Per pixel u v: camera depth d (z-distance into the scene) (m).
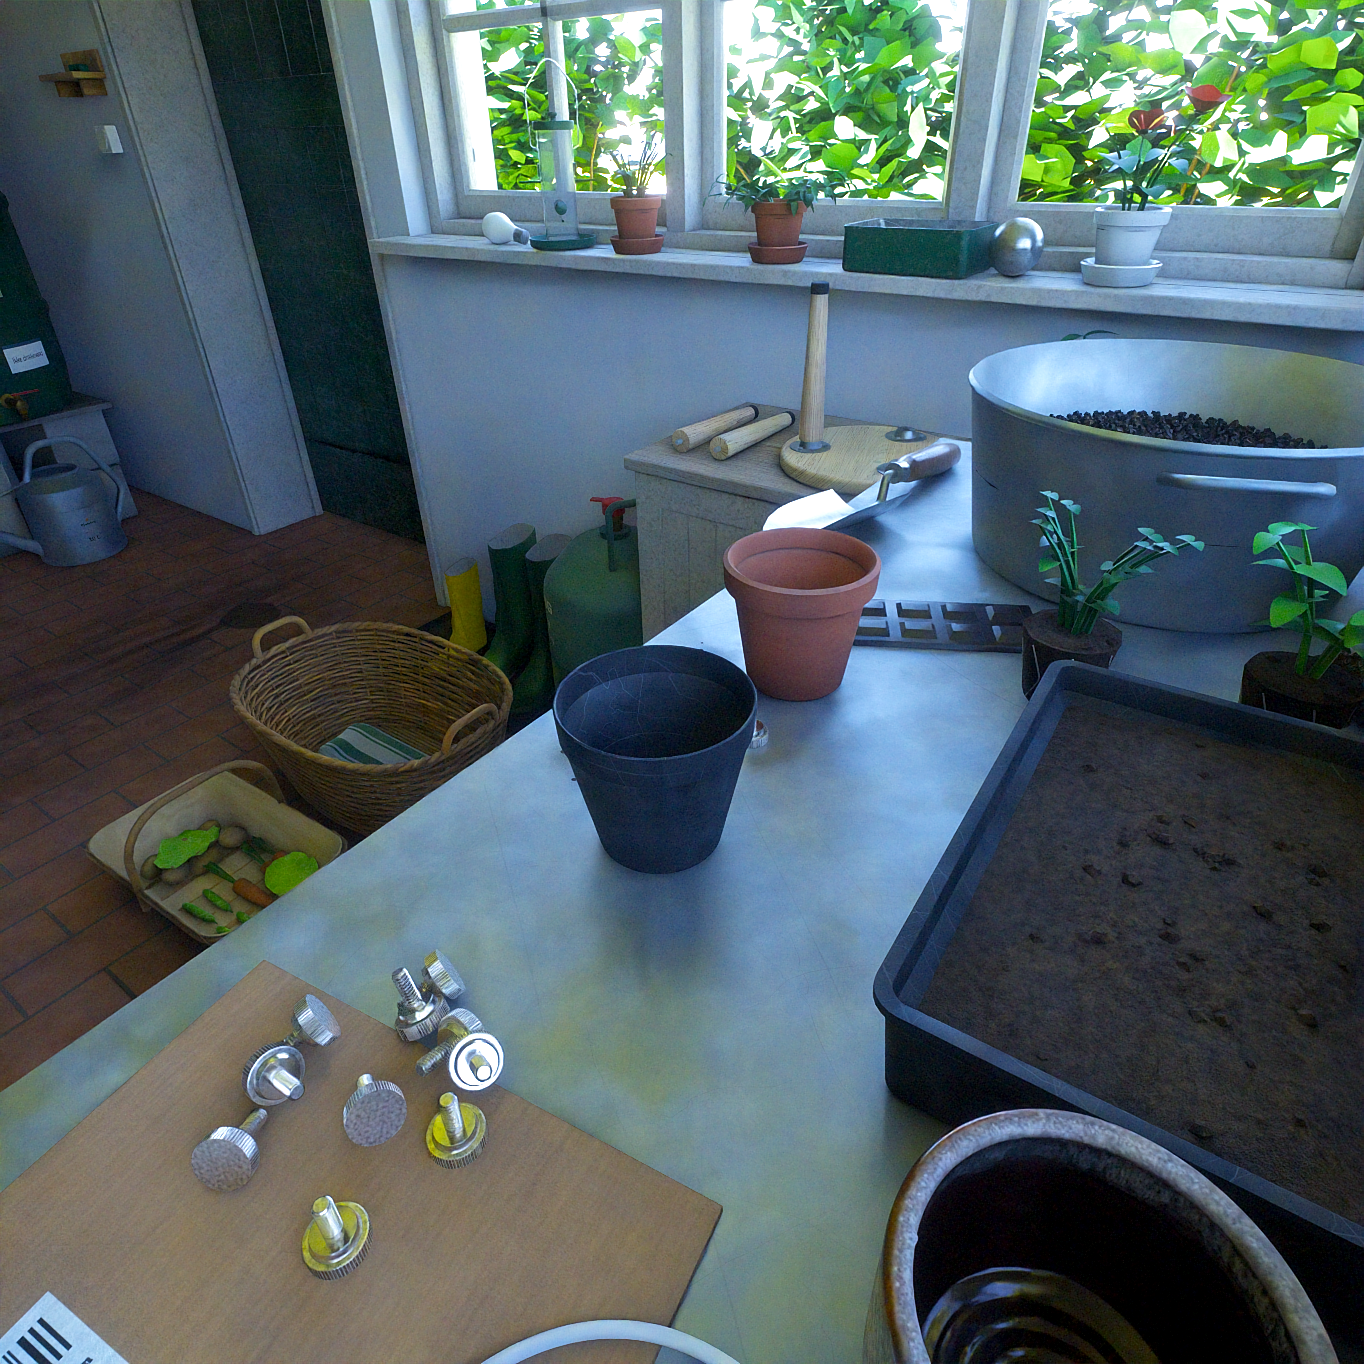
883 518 0.746
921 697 0.513
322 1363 0.237
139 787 1.798
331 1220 0.251
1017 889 0.334
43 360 2.722
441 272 1.883
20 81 2.533
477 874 0.398
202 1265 0.259
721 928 0.368
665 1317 0.245
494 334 1.873
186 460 3.006
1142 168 1.099
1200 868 0.339
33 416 2.730
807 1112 0.299
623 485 1.851
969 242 1.173
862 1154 0.286
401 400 2.144
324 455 2.882
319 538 2.893
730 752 0.353
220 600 2.520
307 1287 0.253
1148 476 0.516
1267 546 0.422
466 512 2.213
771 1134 0.293
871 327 1.382
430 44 1.753
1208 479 0.470
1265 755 0.398
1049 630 0.483
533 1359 0.237
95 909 1.514
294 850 1.580
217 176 2.489
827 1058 0.316
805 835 0.415
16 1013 1.336
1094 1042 0.277
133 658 2.248
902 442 1.263
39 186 2.746
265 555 2.785
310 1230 0.258
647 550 1.383
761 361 1.524
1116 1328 0.230
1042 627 0.484
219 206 2.517
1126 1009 0.286
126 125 2.301
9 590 2.609
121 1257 0.261
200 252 2.512
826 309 1.148
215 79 2.386
